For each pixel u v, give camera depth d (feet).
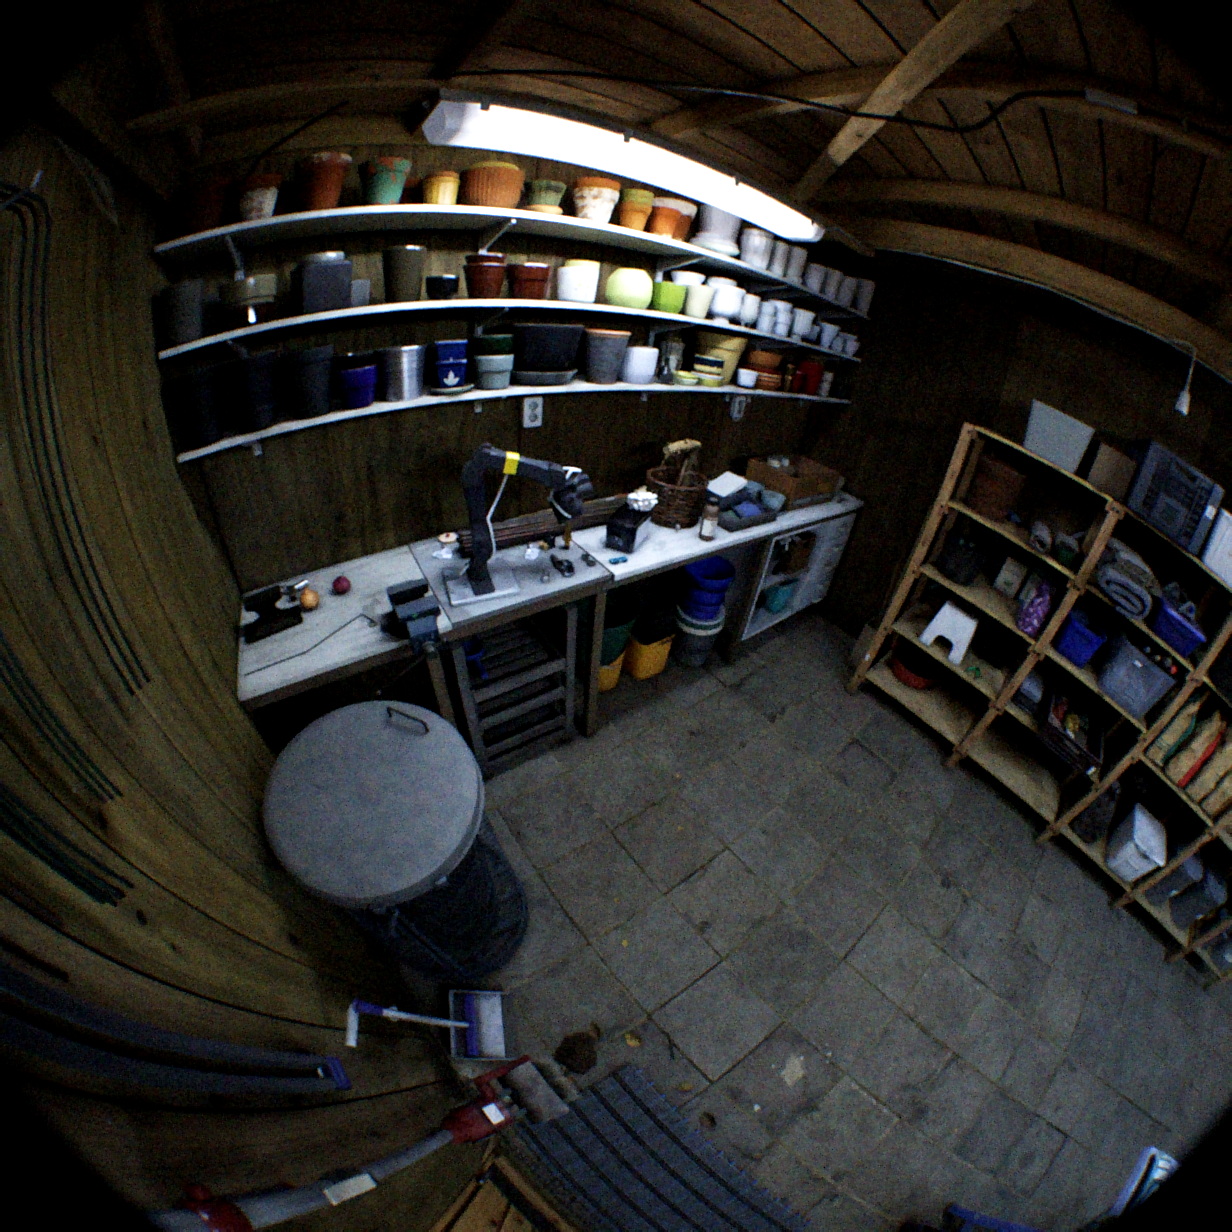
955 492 7.082
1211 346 1.225
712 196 2.871
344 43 0.892
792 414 8.806
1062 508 5.406
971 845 5.515
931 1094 2.372
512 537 5.412
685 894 5.049
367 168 2.067
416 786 2.727
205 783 1.871
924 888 4.988
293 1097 0.753
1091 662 4.876
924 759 7.072
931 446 7.179
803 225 3.378
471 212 2.850
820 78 1.619
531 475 4.191
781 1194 1.627
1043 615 5.016
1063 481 5.252
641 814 6.012
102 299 0.892
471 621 4.379
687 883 5.180
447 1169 1.119
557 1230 1.113
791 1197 1.565
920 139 2.113
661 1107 2.707
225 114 0.683
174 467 2.423
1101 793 4.501
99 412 1.153
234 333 2.249
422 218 2.848
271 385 2.777
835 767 6.905
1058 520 5.530
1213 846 2.686
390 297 2.996
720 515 6.553
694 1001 3.866
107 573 1.289
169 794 1.389
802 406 8.866
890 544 8.596
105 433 1.251
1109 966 2.900
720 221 4.649
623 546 5.592
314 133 1.889
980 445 6.130
